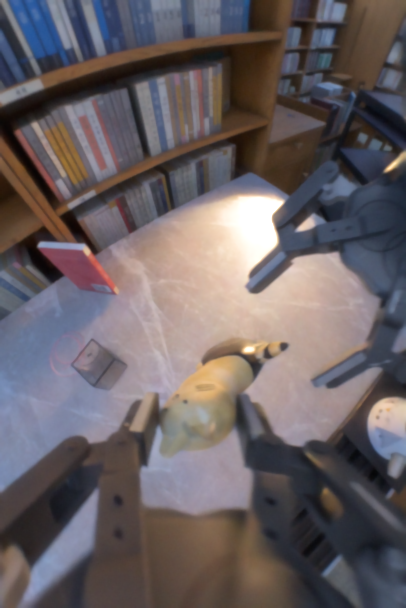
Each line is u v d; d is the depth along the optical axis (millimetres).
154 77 465
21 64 289
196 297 573
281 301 556
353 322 517
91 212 634
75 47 317
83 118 424
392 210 101
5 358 512
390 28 1890
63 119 401
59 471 58
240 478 377
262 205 730
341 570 760
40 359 509
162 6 336
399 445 294
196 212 724
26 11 240
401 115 785
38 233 759
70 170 496
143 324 545
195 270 612
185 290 584
